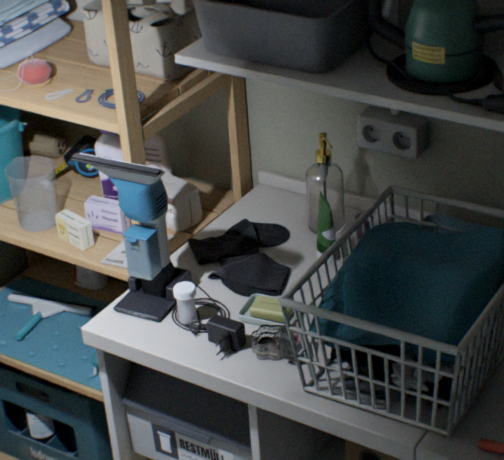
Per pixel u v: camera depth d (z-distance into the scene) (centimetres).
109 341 221.0
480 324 184.6
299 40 213.5
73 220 253.7
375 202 217.2
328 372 198.0
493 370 204.4
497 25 202.4
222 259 238.5
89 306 297.8
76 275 306.7
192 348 216.3
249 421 214.9
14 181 273.1
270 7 225.1
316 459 237.6
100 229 261.0
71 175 282.9
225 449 227.9
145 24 237.6
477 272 196.9
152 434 238.4
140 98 235.0
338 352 193.7
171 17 240.5
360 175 251.5
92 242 254.8
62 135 289.8
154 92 237.8
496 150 230.6
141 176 209.9
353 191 254.5
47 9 259.0
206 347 216.3
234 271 234.4
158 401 232.7
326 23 210.1
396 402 199.7
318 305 225.3
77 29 268.5
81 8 272.2
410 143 237.2
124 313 226.8
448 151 236.7
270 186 264.6
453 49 204.5
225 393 210.0
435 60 205.9
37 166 287.7
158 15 240.0
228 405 225.5
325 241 234.1
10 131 266.4
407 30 208.2
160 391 232.8
